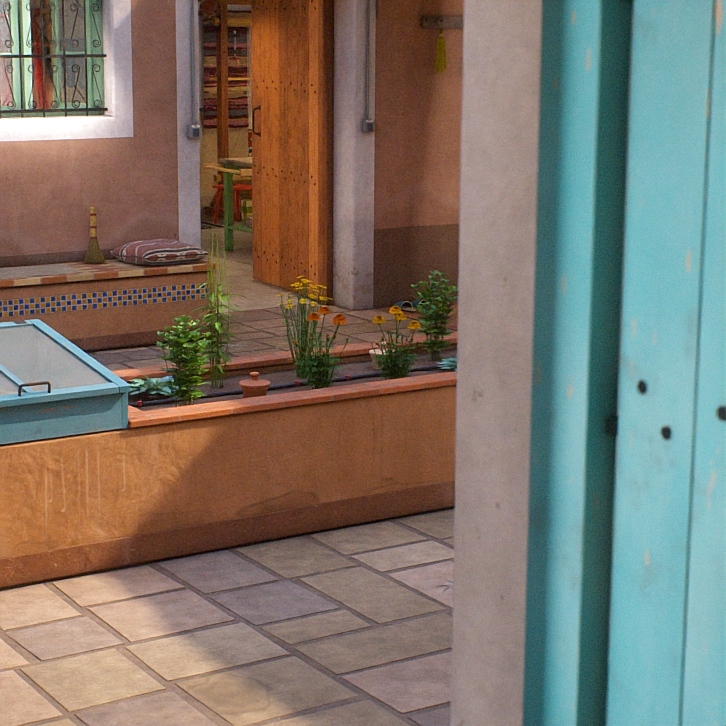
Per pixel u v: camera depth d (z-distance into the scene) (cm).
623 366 203.7
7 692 463.1
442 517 628.3
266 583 555.0
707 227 187.3
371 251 1070.2
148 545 571.9
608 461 210.3
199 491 579.5
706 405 190.1
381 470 619.7
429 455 630.5
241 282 1179.9
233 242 1388.0
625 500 205.7
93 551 561.1
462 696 244.9
